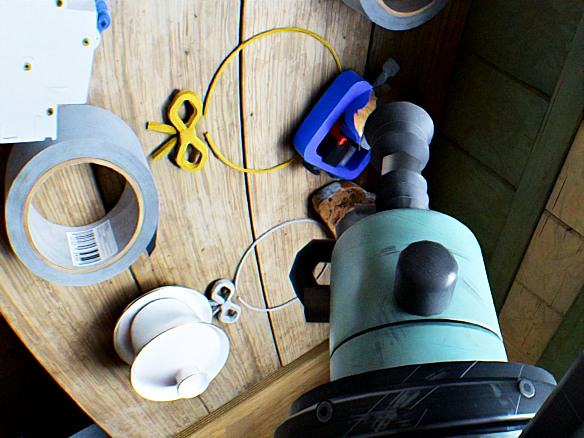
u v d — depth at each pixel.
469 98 0.489
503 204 0.512
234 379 0.409
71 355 0.197
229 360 0.389
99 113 0.171
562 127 0.428
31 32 0.087
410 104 0.140
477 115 0.491
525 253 0.518
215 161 0.279
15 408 0.345
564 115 0.422
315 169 0.357
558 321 0.527
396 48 0.390
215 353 0.288
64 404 0.474
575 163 0.441
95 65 0.161
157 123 0.217
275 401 0.508
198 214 0.284
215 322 0.349
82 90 0.121
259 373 0.449
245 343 0.403
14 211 0.115
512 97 0.457
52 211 0.163
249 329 0.400
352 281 0.084
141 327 0.231
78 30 0.108
